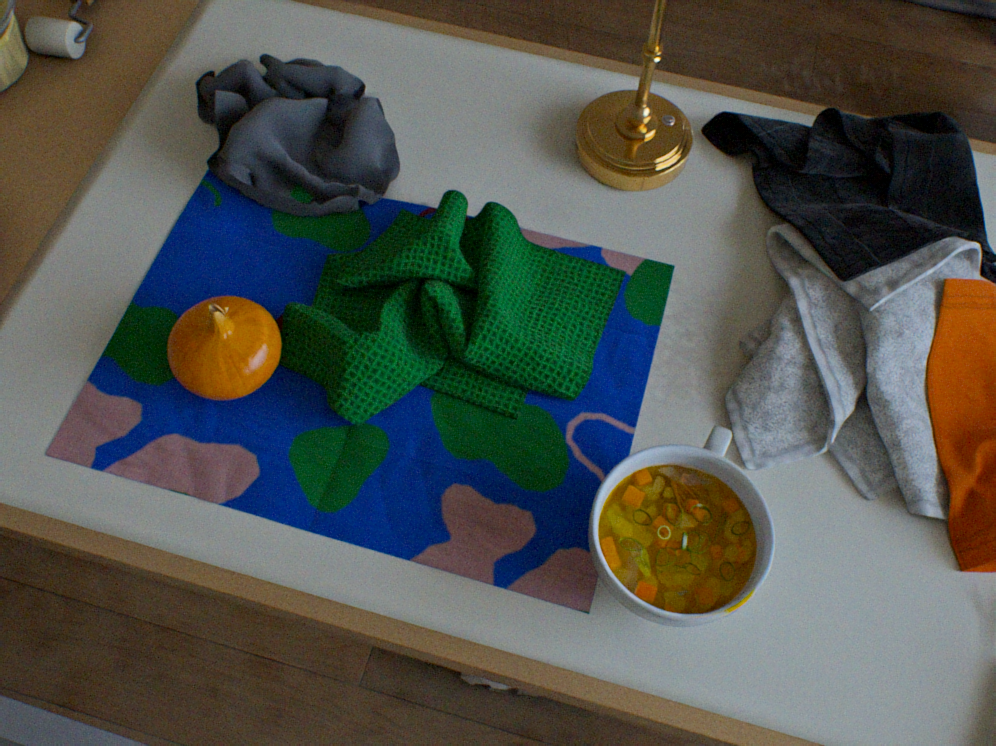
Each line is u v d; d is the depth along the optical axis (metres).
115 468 0.624
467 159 0.762
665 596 0.551
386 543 0.604
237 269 0.703
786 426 0.640
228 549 0.600
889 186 0.738
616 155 0.732
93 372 0.658
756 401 0.646
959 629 0.587
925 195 0.734
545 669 0.569
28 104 0.780
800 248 0.694
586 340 0.675
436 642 0.575
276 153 0.717
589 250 0.720
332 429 0.641
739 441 0.641
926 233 0.667
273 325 0.636
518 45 0.828
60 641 1.283
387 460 0.631
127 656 1.275
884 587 0.598
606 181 0.748
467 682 1.270
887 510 0.624
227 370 0.609
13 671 1.262
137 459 0.627
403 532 0.607
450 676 1.273
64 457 0.627
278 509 0.613
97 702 1.246
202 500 0.615
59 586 1.318
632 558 0.591
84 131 0.767
